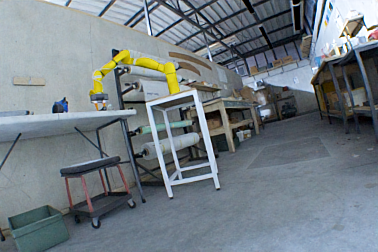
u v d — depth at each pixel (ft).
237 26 20.171
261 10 17.167
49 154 3.956
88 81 5.466
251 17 18.316
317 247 1.354
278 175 3.825
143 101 7.042
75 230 2.850
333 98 8.517
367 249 1.021
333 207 1.890
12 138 2.924
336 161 3.380
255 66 26.307
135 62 4.754
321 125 9.152
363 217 1.436
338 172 2.826
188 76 11.225
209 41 22.437
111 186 5.369
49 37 4.361
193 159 8.924
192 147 9.833
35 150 3.648
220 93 15.025
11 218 2.344
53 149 4.084
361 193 1.880
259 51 26.275
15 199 2.905
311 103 23.016
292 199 2.537
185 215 3.013
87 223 3.181
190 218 2.853
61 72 4.653
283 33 22.090
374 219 1.313
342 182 2.411
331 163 3.385
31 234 1.951
